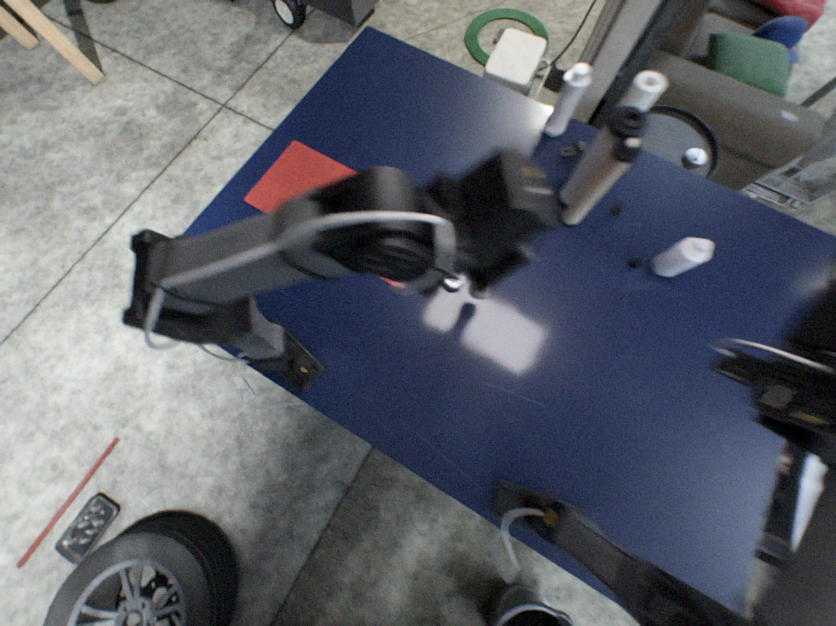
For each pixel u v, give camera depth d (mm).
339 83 906
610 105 1302
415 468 645
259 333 441
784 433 342
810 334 283
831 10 2216
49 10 2140
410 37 2109
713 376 699
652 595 286
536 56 1623
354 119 873
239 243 236
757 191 1809
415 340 713
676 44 1289
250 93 1972
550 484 639
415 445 656
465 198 232
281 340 554
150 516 1363
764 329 728
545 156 847
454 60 2060
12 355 1536
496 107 889
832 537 210
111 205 1756
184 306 268
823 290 292
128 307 251
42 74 1994
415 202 218
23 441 1436
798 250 782
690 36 1253
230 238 240
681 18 1218
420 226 216
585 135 867
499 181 211
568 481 641
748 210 810
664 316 734
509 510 617
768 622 216
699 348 715
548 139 862
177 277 234
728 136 1318
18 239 1697
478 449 655
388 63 927
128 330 1574
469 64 2052
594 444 660
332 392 682
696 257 651
